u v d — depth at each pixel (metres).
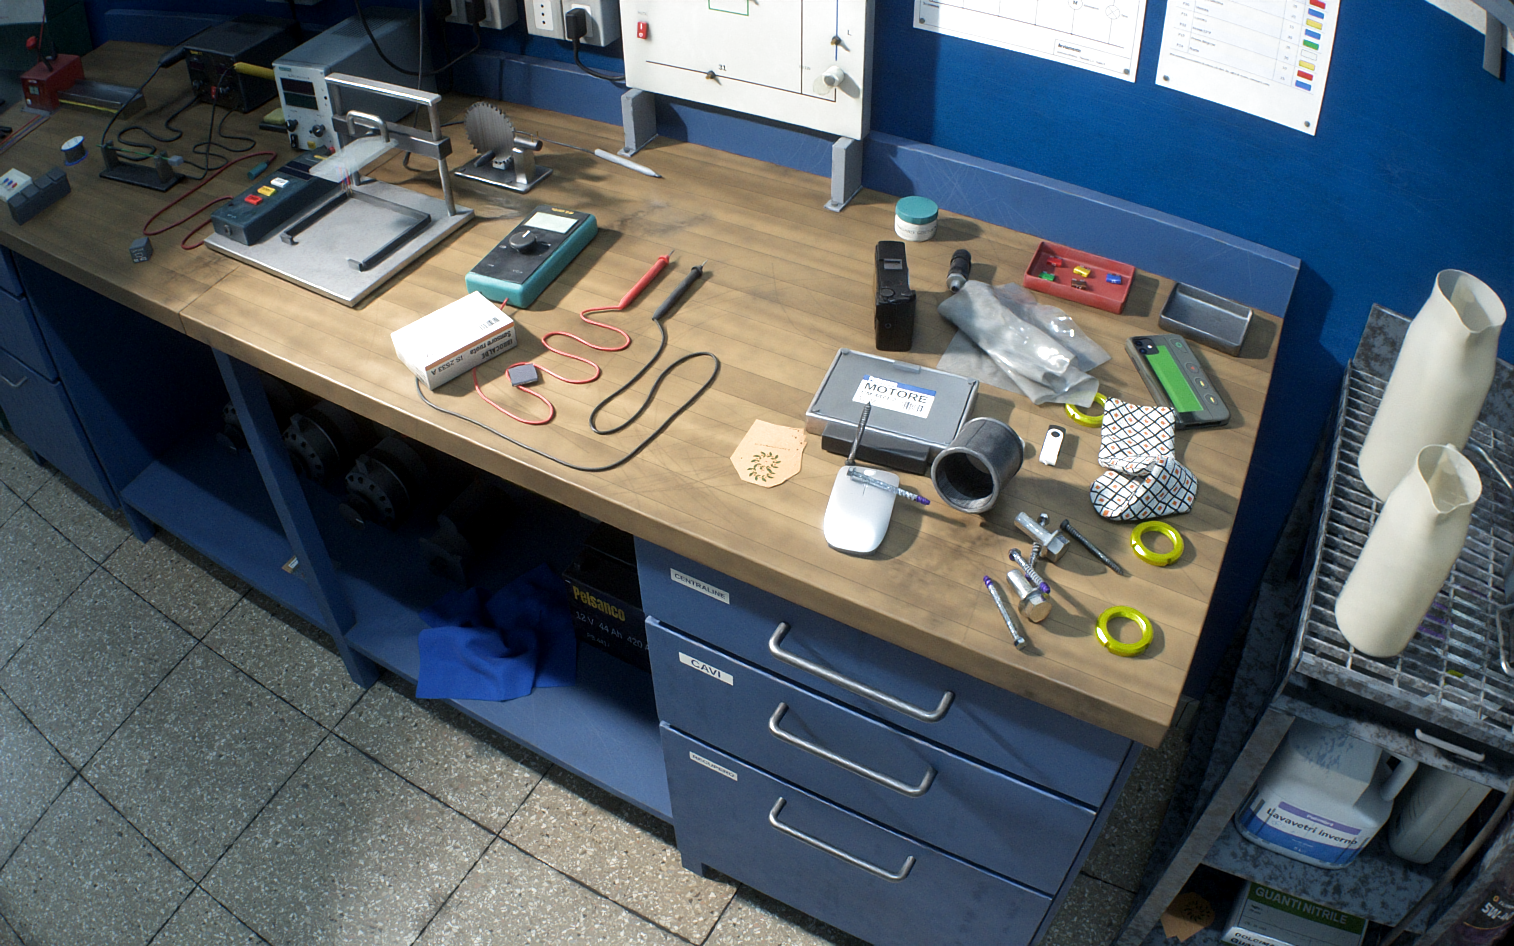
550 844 1.793
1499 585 1.044
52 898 1.634
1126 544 1.054
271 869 1.738
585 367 1.264
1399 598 1.042
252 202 1.475
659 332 1.307
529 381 1.239
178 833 1.775
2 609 2.141
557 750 1.741
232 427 2.147
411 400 1.230
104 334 2.016
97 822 1.773
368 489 1.994
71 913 1.619
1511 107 0.965
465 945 1.655
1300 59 1.119
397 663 1.865
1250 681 1.452
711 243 1.442
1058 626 0.986
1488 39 0.925
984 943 1.362
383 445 2.049
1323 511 1.142
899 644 1.021
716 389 1.231
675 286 1.374
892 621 1.004
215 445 2.278
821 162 1.549
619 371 1.257
